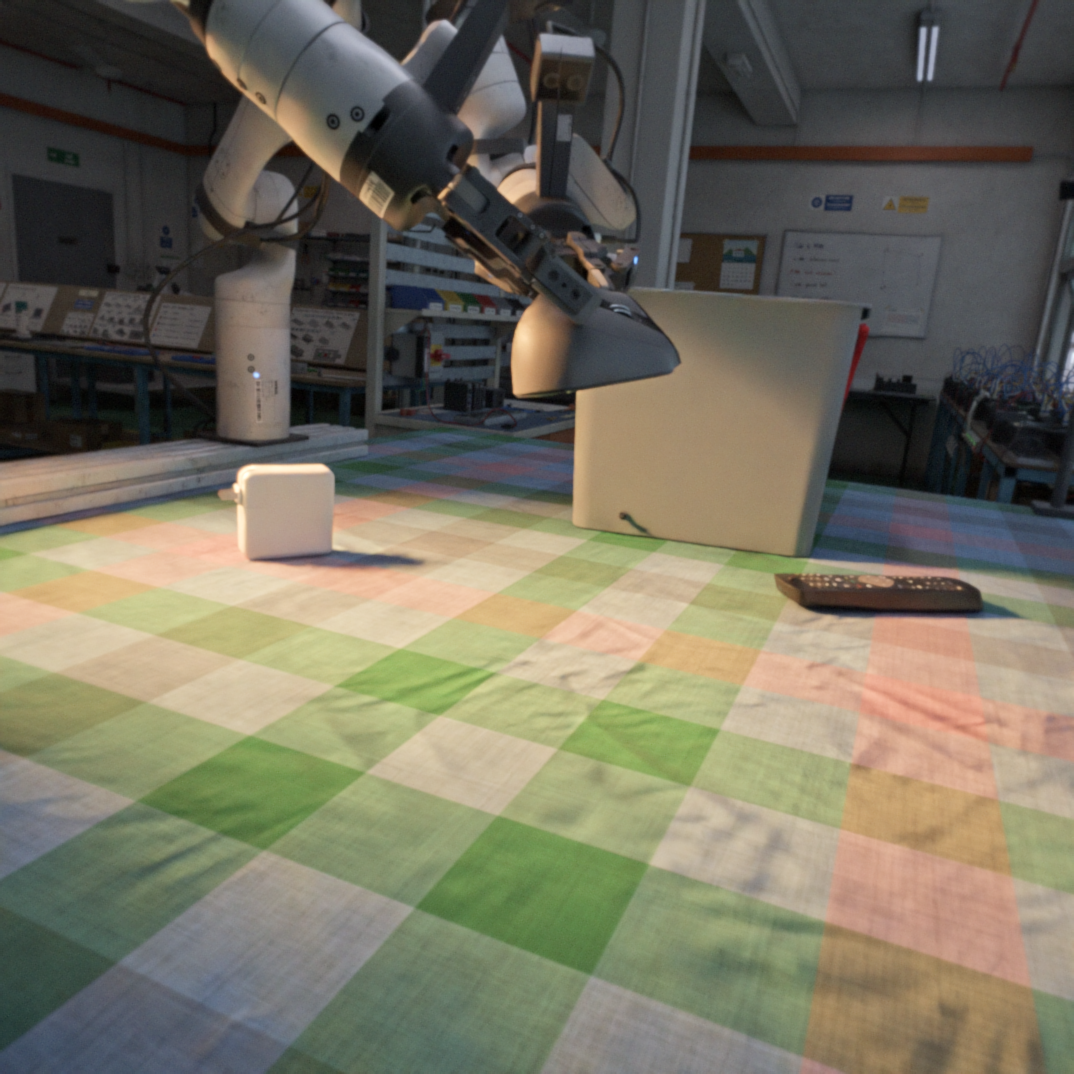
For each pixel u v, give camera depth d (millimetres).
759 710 531
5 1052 256
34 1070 251
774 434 871
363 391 3925
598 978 303
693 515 919
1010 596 827
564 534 929
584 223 694
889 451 7617
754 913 344
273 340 1080
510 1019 283
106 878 334
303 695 502
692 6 3925
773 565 871
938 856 393
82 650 540
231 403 1085
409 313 2499
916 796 444
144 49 7674
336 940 312
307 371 4146
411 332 2681
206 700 487
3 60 7794
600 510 946
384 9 6145
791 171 7476
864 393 7111
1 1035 262
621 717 507
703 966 313
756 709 532
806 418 858
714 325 853
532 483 1201
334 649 572
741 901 351
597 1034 279
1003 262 7004
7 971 286
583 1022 284
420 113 486
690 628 667
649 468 916
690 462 902
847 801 434
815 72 6804
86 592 641
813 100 7302
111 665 522
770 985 307
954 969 322
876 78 6833
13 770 403
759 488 892
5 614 587
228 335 1066
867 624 710
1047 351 6764
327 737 456
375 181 494
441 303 2589
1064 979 321
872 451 7671
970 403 4663
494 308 2927
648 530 938
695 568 837
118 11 5762
